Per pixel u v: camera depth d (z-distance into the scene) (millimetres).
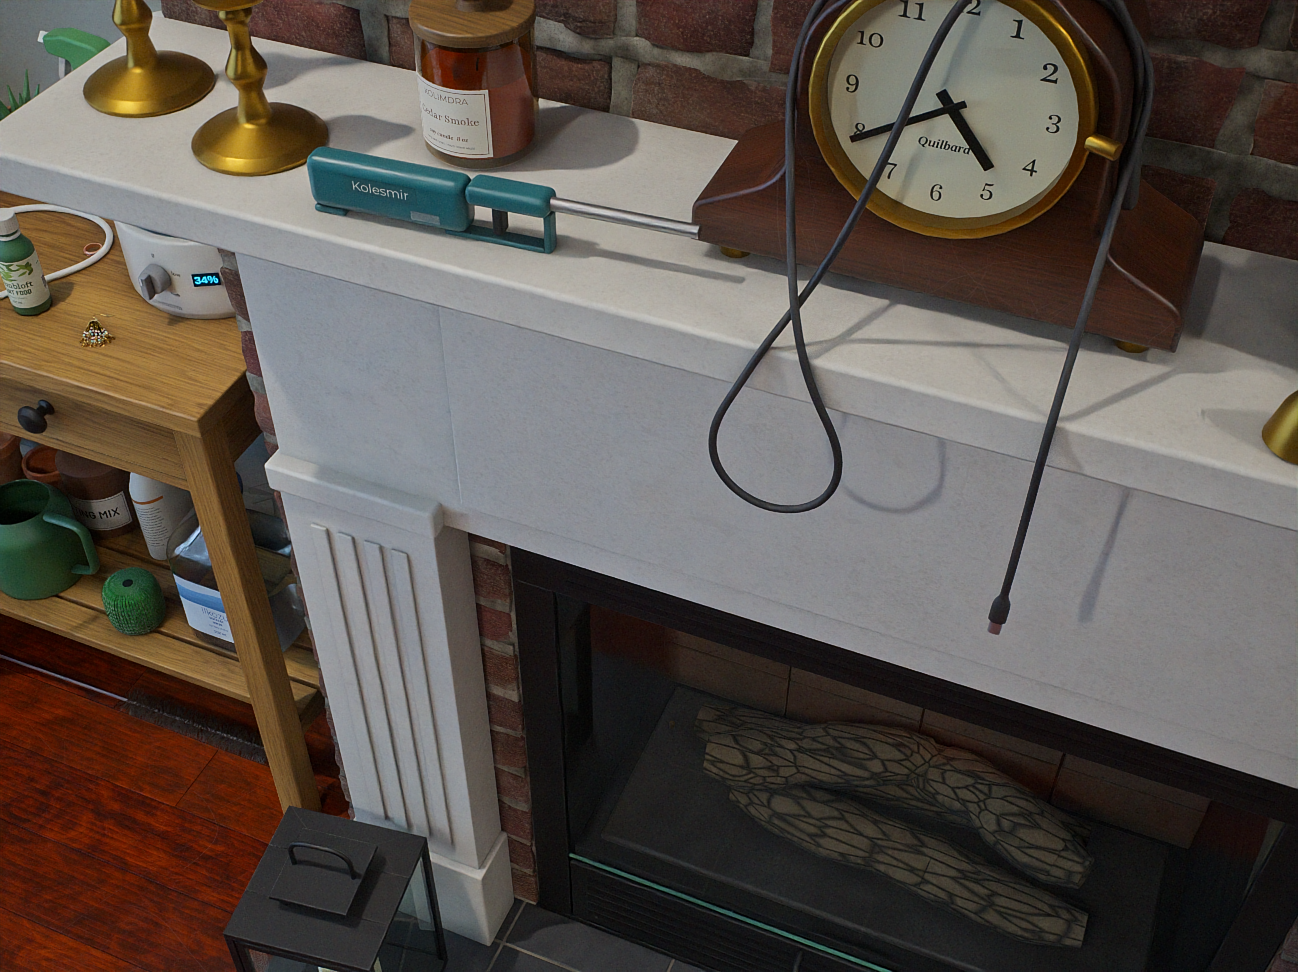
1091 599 1116
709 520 1225
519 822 1794
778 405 1113
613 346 915
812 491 1157
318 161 944
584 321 911
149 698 2136
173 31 1158
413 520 1362
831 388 868
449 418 1281
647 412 1172
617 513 1265
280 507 1563
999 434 842
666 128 1052
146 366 1521
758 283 916
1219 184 932
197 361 1528
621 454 1215
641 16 1017
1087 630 1138
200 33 1156
